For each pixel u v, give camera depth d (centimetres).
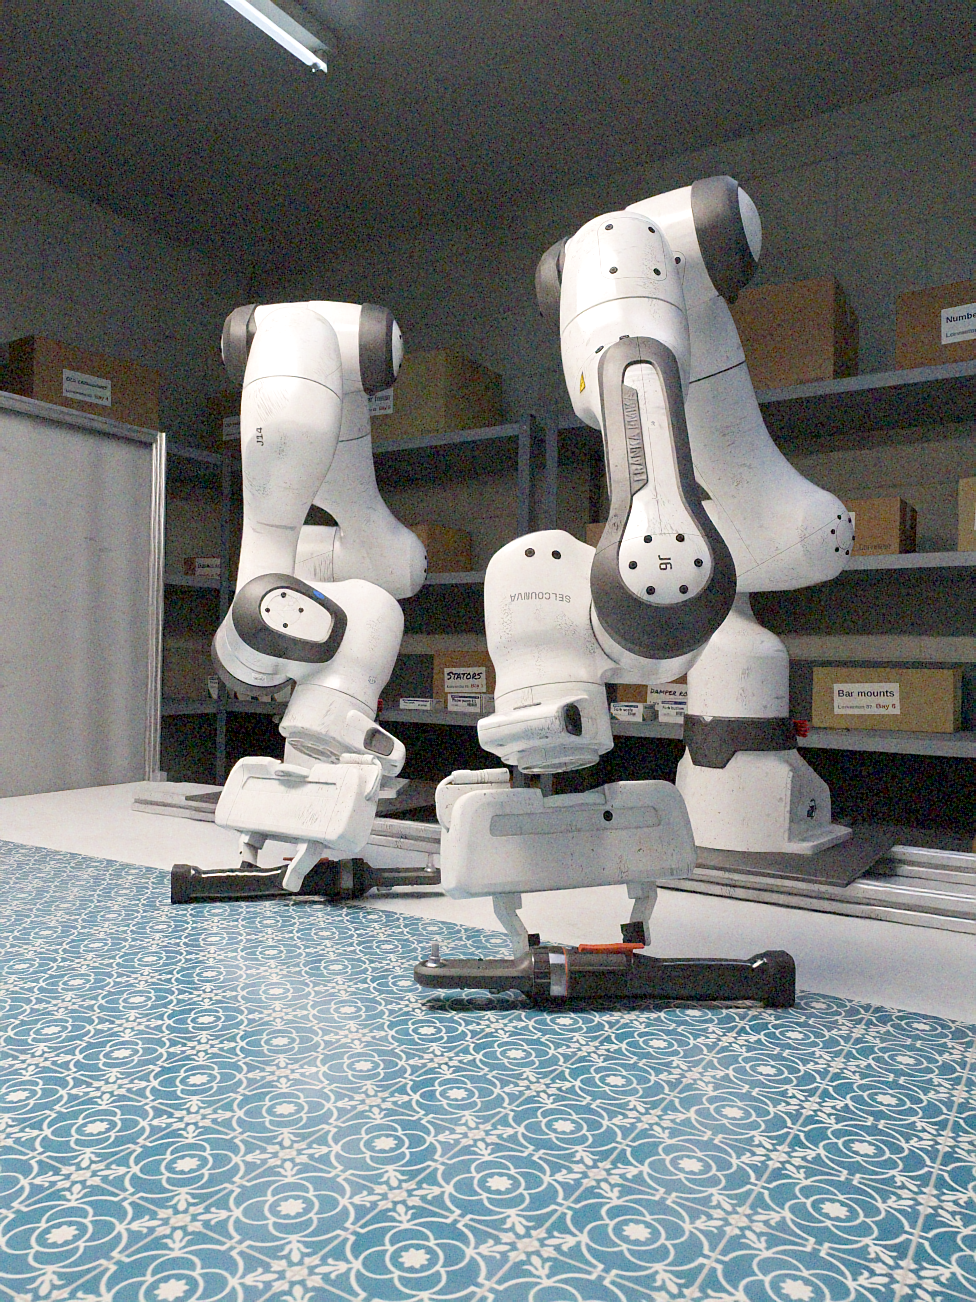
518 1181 44.6
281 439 103.5
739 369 102.4
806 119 272.2
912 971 76.5
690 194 89.9
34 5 231.9
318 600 98.1
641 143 285.7
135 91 265.0
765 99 263.3
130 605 178.3
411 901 94.8
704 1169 46.0
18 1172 44.9
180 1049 58.7
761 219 278.2
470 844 69.3
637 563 66.5
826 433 261.0
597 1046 60.1
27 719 161.3
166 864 109.8
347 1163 45.9
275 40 241.8
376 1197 43.1
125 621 177.5
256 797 98.8
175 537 359.2
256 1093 53.0
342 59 248.7
